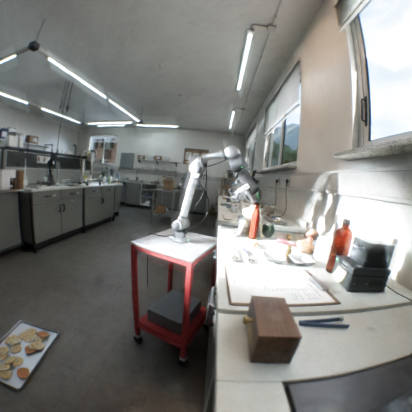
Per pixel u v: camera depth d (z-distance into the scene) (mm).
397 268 565
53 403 527
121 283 1896
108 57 2253
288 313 307
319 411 159
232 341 311
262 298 356
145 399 734
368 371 207
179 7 1371
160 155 7011
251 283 535
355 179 870
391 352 234
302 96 1706
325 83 1228
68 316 1215
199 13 1457
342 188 989
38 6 956
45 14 1105
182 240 1138
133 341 1158
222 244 888
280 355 253
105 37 1772
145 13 1435
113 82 3121
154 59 2403
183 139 6895
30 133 4540
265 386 213
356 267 486
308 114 1578
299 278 581
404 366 191
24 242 2037
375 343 269
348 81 931
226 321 368
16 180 1790
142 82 3184
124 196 6622
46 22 1231
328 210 1195
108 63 2424
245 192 1033
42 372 673
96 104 4281
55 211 2442
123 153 7030
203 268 2568
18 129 4032
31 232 2036
